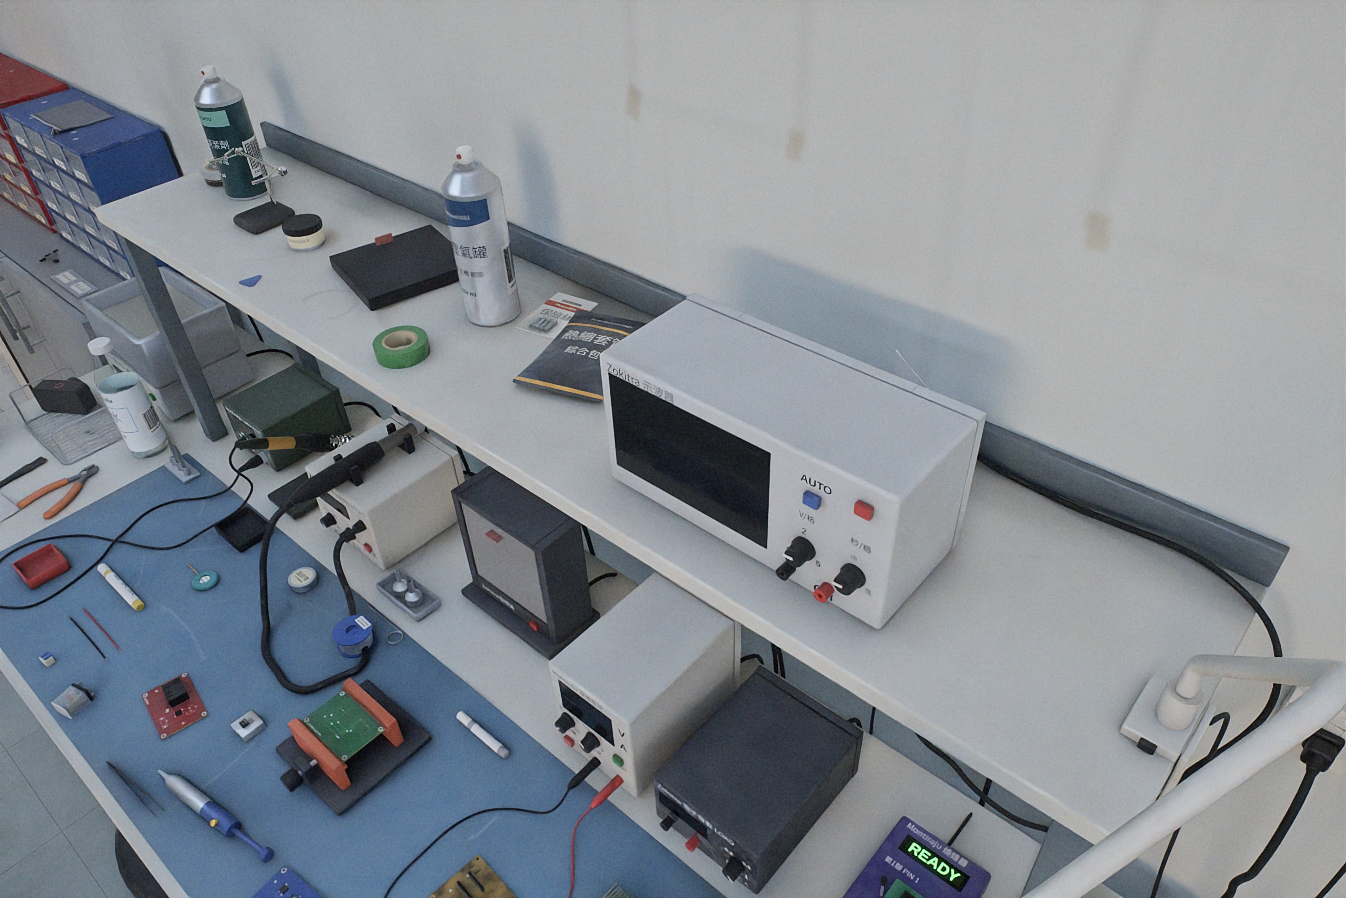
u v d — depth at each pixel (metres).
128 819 1.160
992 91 0.760
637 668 1.106
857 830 1.114
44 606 1.430
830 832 1.114
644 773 1.135
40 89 2.112
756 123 0.931
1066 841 0.691
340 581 1.387
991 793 1.217
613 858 1.097
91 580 1.467
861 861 1.086
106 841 1.980
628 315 1.167
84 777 1.207
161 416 1.789
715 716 1.135
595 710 1.090
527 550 1.230
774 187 0.956
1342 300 0.669
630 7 0.963
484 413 1.026
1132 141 0.709
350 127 1.442
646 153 1.052
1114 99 0.702
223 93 1.372
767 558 0.822
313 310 1.204
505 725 1.240
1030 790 0.673
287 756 1.203
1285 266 0.682
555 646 1.317
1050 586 0.810
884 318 0.947
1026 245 0.807
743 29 0.886
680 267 1.108
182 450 1.708
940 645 0.767
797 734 1.112
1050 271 0.804
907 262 0.895
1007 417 0.908
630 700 1.073
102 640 1.375
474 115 1.224
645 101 1.014
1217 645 0.757
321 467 1.453
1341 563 0.764
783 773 1.074
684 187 1.039
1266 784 0.922
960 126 0.792
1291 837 0.934
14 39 2.260
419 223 1.380
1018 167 0.777
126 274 2.010
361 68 1.342
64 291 2.025
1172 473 0.823
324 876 1.094
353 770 1.184
